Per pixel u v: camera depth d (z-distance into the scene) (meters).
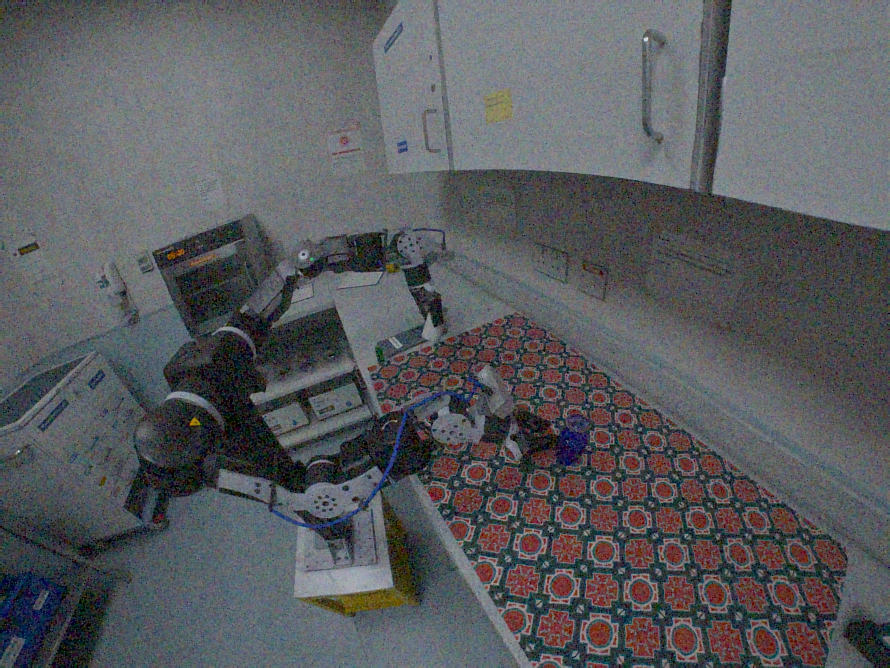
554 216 0.785
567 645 0.254
